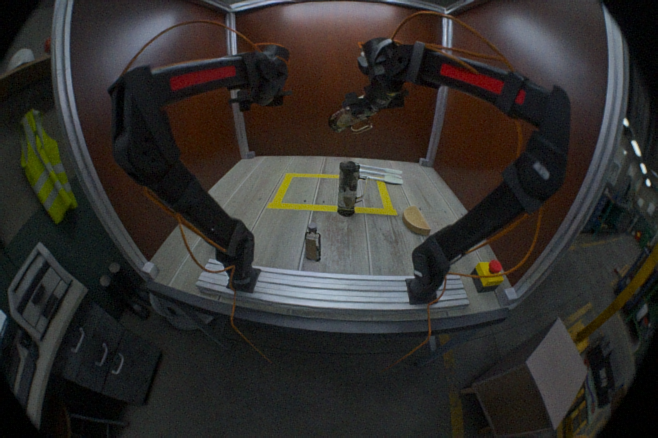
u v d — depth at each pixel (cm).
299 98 93.4
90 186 25.6
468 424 46.8
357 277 44.9
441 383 72.5
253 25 68.0
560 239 22.5
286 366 89.1
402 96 40.8
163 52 38.9
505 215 18.2
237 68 24.4
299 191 81.6
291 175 93.6
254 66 27.2
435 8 49.9
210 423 55.8
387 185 85.5
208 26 53.9
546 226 29.0
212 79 21.1
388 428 57.9
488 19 30.3
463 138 69.9
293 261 52.9
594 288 69.9
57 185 42.1
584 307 63.9
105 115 27.4
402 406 66.8
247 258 38.0
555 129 8.7
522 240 38.0
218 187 87.0
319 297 40.9
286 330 40.3
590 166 12.8
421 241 57.6
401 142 102.0
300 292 42.0
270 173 96.2
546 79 20.0
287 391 77.5
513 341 78.0
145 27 26.4
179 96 17.5
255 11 62.6
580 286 83.4
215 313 41.3
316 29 69.4
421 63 21.0
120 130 15.4
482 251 52.2
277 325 38.7
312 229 45.8
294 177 91.9
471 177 66.4
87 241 73.6
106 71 22.0
